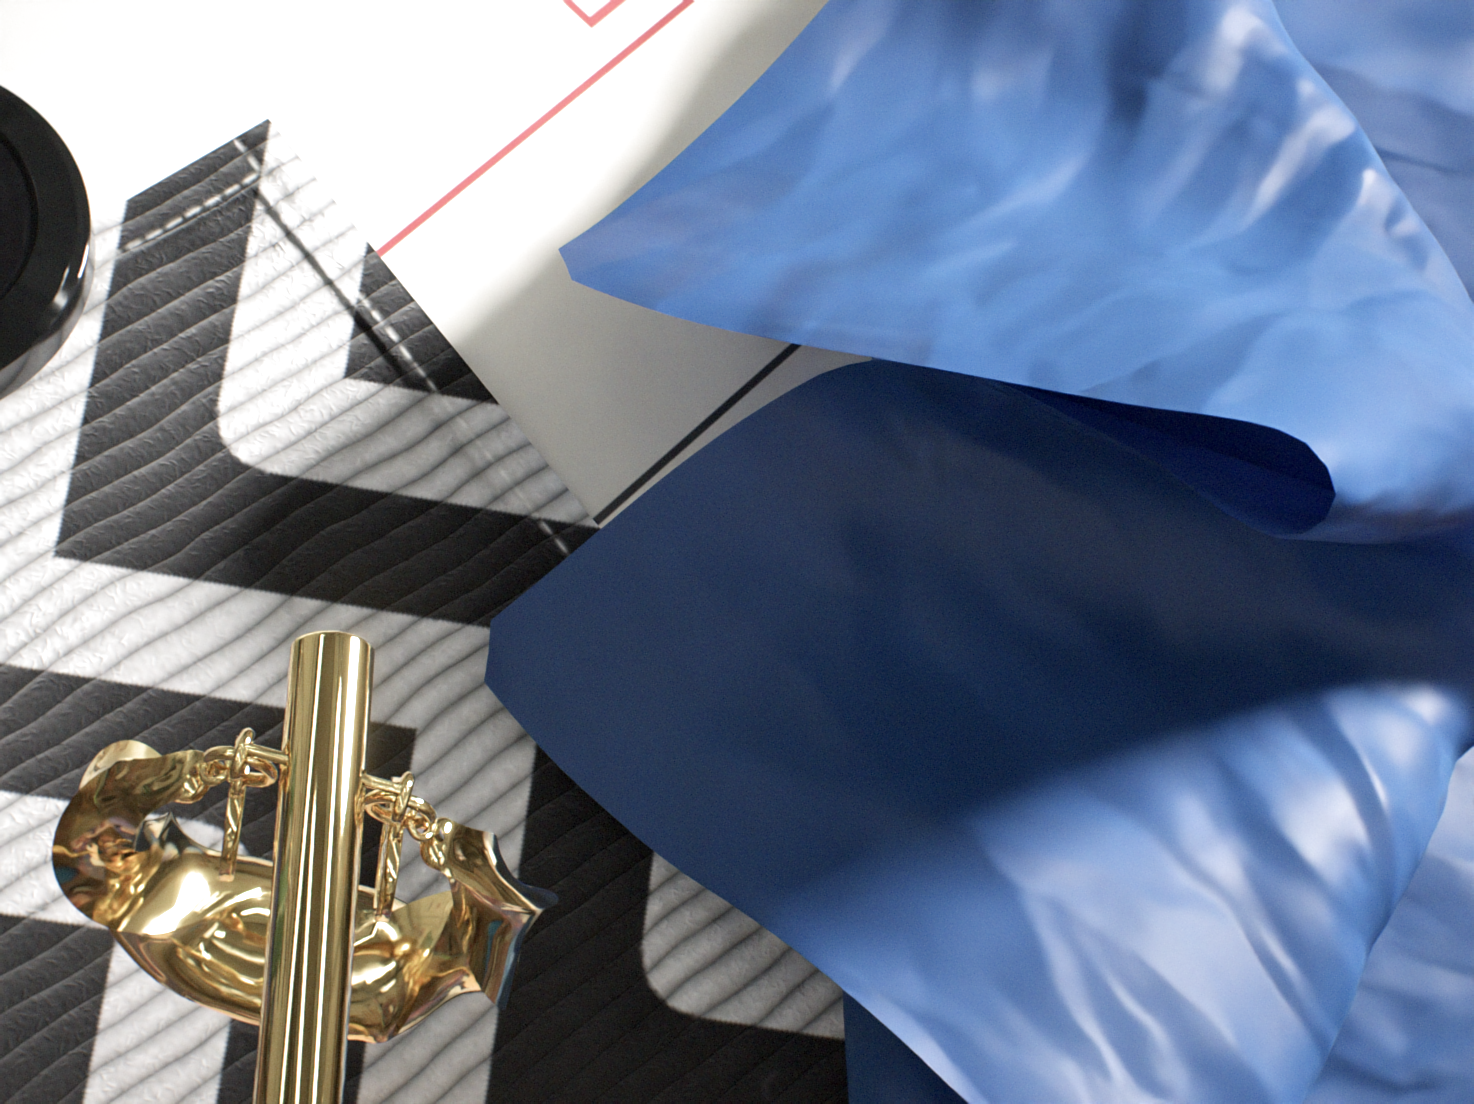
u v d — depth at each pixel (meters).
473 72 0.462
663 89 0.466
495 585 0.430
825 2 0.475
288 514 0.429
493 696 0.424
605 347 0.450
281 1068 0.252
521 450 0.438
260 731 0.418
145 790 0.272
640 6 0.470
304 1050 0.252
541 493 0.436
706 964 0.416
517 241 0.453
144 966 0.298
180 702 0.417
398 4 0.464
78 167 0.436
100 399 0.431
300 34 0.460
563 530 0.434
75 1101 0.397
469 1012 0.409
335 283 0.442
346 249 0.444
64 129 0.449
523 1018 0.409
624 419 0.446
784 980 0.417
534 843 0.418
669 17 0.470
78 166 0.436
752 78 0.469
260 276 0.441
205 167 0.446
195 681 0.419
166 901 0.293
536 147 0.459
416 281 0.449
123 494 0.426
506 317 0.449
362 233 0.450
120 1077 0.399
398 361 0.440
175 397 0.433
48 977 0.402
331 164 0.453
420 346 0.441
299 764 0.261
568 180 0.458
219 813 0.413
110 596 0.421
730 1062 0.412
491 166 0.457
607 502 0.441
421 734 0.421
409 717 0.421
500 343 0.447
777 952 0.418
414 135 0.457
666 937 0.416
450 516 0.433
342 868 0.258
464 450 0.436
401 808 0.263
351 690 0.264
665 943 0.416
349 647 0.265
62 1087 0.398
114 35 0.455
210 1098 0.400
